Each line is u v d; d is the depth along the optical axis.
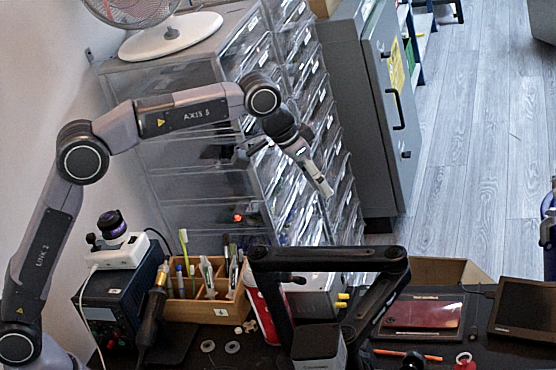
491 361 1.265
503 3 4.671
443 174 3.139
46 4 1.698
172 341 1.521
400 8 3.624
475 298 1.417
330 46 2.454
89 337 1.805
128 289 1.504
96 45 1.898
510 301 1.314
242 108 1.057
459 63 4.041
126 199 2.009
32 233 1.052
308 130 1.128
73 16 1.803
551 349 1.242
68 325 1.729
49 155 1.701
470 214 2.846
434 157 3.275
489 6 4.683
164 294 1.480
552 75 3.638
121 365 1.531
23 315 1.105
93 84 1.882
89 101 1.863
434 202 2.983
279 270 1.245
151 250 1.601
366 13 2.530
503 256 2.579
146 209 2.104
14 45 1.587
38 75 1.669
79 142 0.996
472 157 3.189
